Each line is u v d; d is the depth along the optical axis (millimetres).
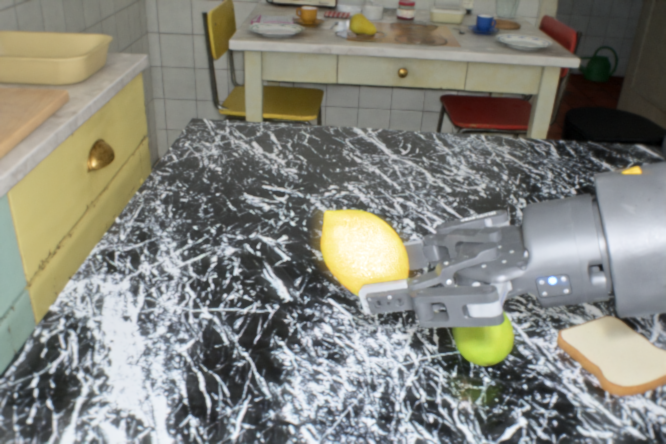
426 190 1124
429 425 629
